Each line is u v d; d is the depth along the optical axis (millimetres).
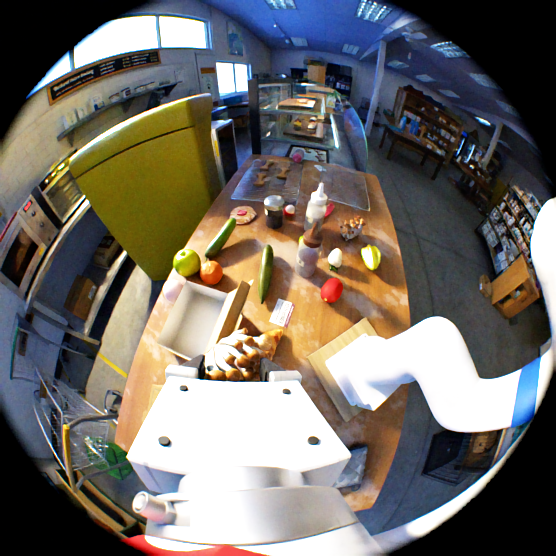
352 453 250
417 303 1376
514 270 833
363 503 163
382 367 221
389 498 453
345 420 305
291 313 452
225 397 101
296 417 86
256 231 594
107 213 820
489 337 1042
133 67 709
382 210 664
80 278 1108
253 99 644
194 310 458
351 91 4526
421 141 2401
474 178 2079
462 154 3923
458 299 1356
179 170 743
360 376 288
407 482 508
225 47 1775
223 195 706
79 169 507
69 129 499
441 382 117
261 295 455
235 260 536
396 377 191
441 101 2669
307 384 365
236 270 519
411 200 2231
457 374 105
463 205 2478
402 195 2278
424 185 2608
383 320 432
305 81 518
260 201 636
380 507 411
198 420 74
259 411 91
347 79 3930
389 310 446
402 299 460
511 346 829
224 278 506
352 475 214
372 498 167
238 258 540
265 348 195
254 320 445
